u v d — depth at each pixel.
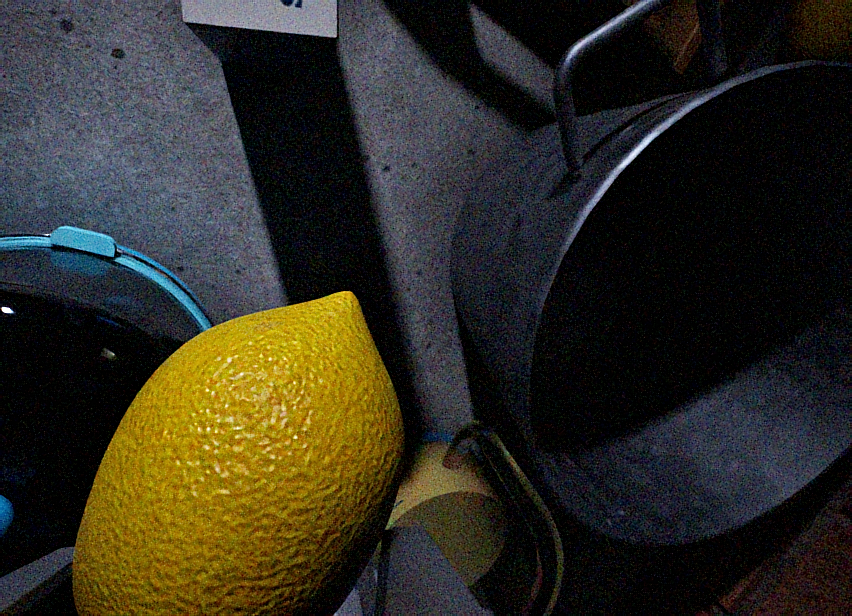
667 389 0.413
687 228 0.433
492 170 0.367
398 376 0.425
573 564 0.502
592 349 0.462
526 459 0.495
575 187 0.240
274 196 0.351
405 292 0.401
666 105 0.243
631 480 0.348
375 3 0.328
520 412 0.245
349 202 0.366
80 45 0.295
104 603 0.086
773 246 0.371
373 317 0.401
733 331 0.400
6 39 0.286
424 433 0.443
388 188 0.370
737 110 0.302
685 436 0.378
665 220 0.436
